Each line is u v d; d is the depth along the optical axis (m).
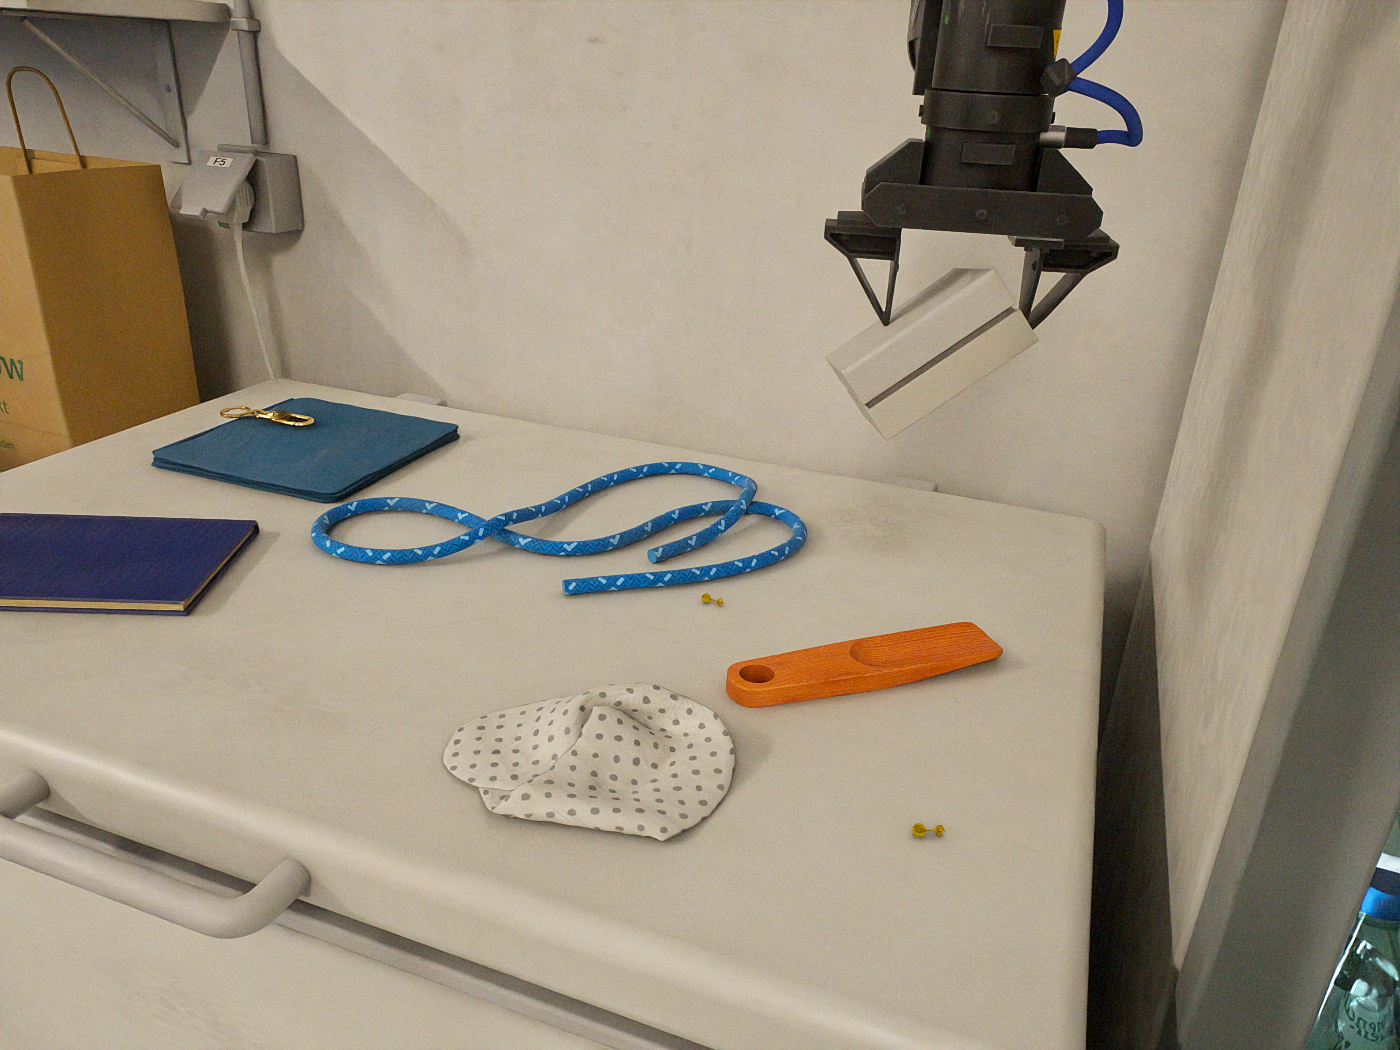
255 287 1.262
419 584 0.737
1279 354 0.524
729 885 0.482
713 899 0.473
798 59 0.944
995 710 0.624
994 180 0.508
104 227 1.080
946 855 0.507
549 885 0.477
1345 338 0.403
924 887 0.486
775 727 0.597
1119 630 1.034
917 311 0.543
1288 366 0.497
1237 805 0.427
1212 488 0.650
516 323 1.151
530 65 1.036
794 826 0.521
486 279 1.144
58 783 0.555
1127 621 1.028
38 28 1.040
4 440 1.121
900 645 0.672
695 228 1.037
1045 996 0.432
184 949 0.578
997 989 0.434
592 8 0.994
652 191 1.039
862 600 0.744
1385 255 0.371
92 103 1.248
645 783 0.541
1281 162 0.639
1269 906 0.412
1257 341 0.595
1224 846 0.436
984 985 0.436
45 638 0.651
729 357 1.075
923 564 0.803
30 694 0.596
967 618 0.727
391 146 1.125
